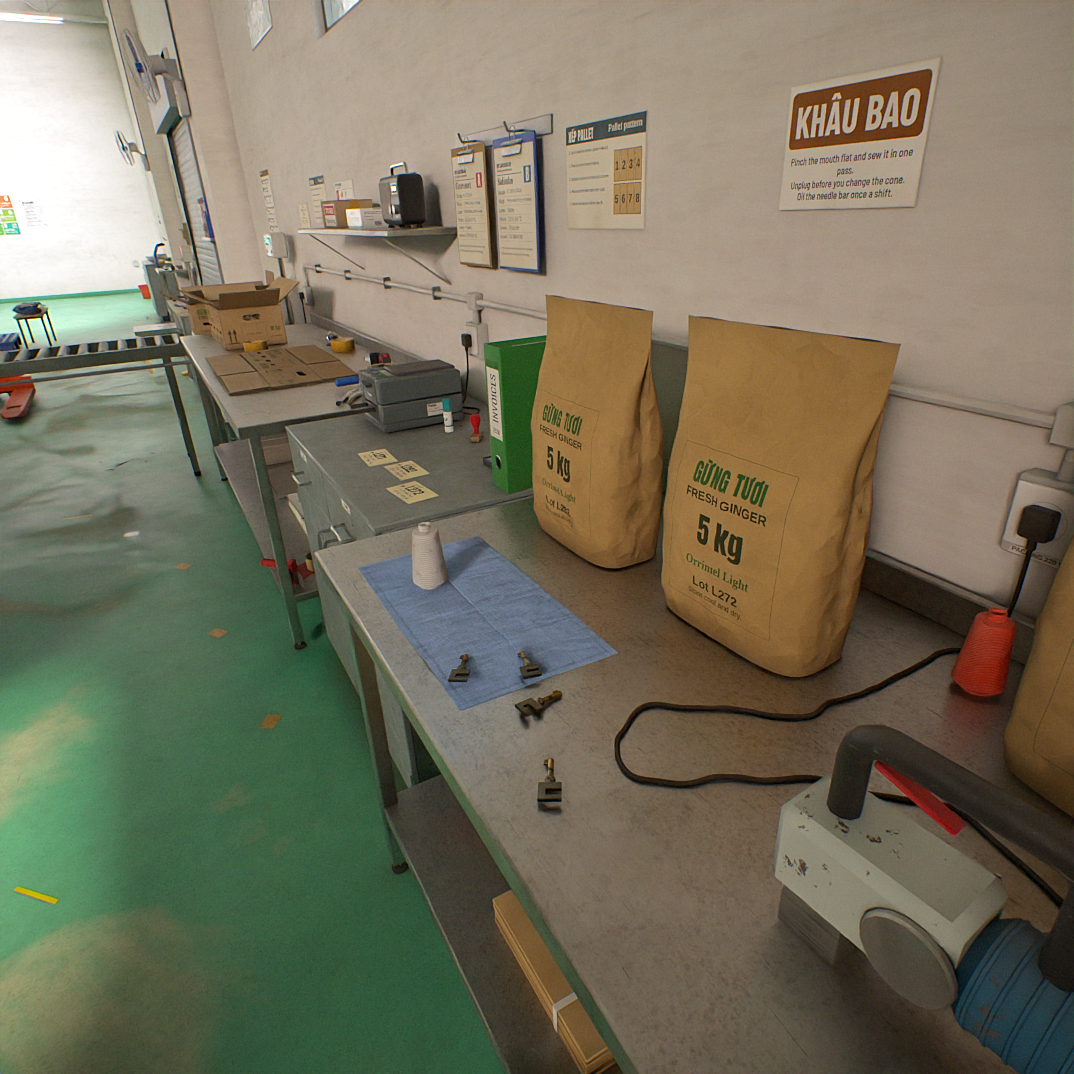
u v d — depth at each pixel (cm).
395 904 158.4
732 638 96.2
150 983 144.1
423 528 112.8
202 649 255.9
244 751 206.0
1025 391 88.1
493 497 153.2
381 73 243.9
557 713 87.1
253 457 221.0
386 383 193.7
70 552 336.7
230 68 465.8
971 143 86.6
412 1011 137.1
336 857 170.7
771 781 75.1
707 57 118.8
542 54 159.5
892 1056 51.1
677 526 99.7
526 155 168.5
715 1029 53.2
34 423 562.6
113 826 182.2
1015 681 89.3
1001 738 80.1
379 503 152.6
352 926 153.9
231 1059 130.5
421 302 263.7
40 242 1491.3
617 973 57.3
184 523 363.8
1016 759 73.6
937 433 99.5
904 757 47.9
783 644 89.4
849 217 103.2
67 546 343.2
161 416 567.3
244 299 329.7
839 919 53.3
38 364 371.0
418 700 90.4
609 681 92.5
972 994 45.0
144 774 198.9
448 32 195.2
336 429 206.8
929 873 49.4
